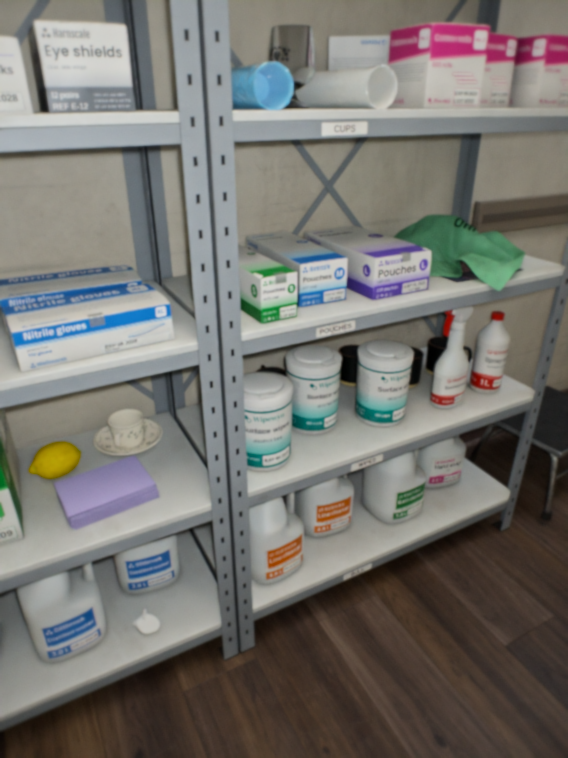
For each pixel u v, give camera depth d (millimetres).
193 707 1145
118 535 957
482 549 1548
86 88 701
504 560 1510
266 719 1122
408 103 960
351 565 1331
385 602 1386
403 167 1392
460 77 928
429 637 1294
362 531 1436
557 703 1146
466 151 1445
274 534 1205
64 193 1049
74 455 1093
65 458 1075
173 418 1310
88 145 683
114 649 1127
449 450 1533
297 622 1334
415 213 1472
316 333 978
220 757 1056
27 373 777
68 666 1092
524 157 1575
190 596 1249
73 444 1211
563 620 1332
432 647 1270
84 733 1097
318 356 1188
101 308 834
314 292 1017
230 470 1013
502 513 1634
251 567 1267
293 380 1195
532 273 1216
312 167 1258
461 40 900
